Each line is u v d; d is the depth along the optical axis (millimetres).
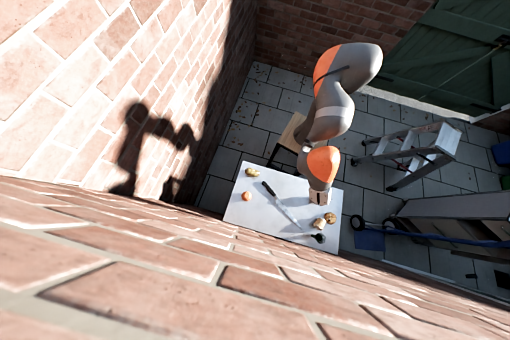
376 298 265
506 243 735
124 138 620
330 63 491
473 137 2339
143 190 821
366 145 2066
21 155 367
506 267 1760
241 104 2142
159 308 100
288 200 904
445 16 1509
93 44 440
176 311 101
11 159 354
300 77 2408
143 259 160
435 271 1675
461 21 1511
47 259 117
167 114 829
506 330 313
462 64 1832
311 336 116
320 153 493
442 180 2048
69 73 407
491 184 2099
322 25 1798
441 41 1700
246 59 2021
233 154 1897
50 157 420
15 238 131
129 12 506
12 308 76
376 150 1756
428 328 198
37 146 389
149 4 560
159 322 89
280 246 552
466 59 1781
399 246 1726
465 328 244
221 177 1791
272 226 850
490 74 1846
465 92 2098
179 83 851
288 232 848
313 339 113
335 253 836
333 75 492
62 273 107
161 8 615
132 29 530
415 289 494
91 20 420
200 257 210
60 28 369
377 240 1717
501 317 450
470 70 1864
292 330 116
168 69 743
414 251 1724
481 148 2287
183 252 210
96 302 90
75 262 123
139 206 504
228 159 1870
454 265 1714
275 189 918
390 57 1965
